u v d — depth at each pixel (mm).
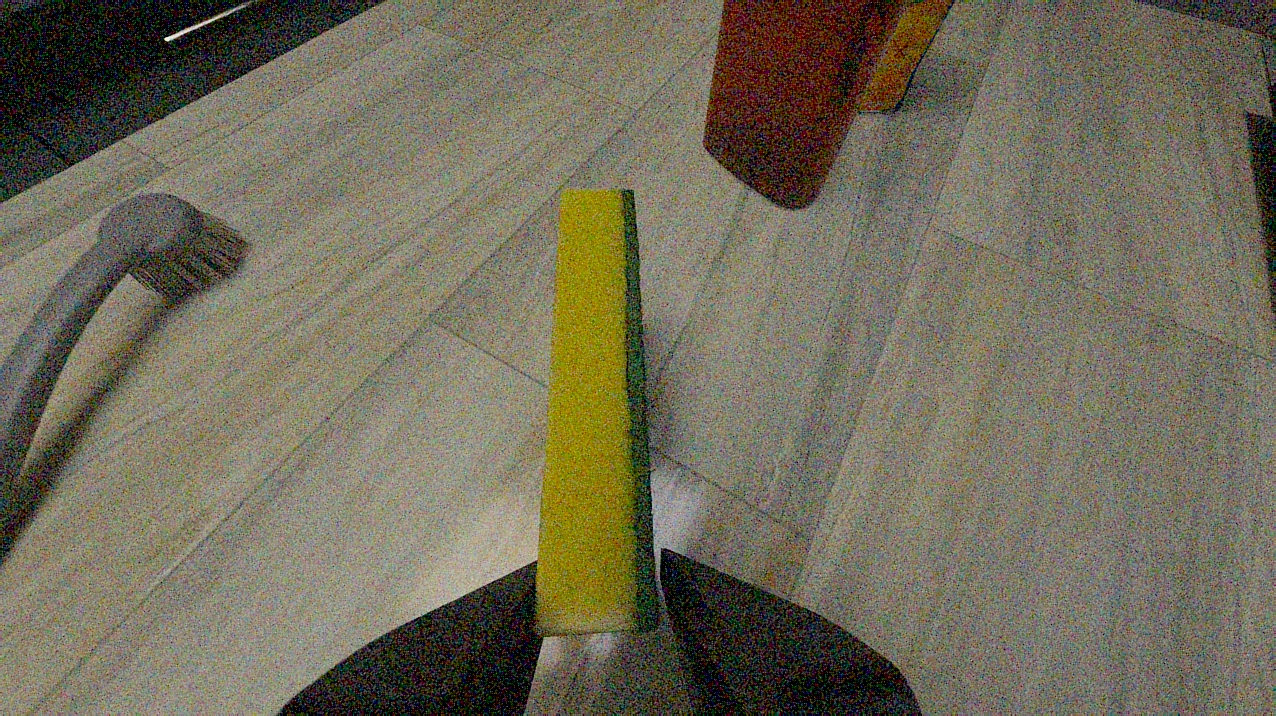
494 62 362
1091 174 323
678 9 416
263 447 205
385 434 210
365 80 344
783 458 212
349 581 181
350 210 278
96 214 269
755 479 207
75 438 204
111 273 205
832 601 184
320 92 334
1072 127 350
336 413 214
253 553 184
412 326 239
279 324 237
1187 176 326
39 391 186
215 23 393
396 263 259
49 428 206
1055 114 358
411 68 354
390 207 281
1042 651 178
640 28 397
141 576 179
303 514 192
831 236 283
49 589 175
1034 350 247
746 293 259
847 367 238
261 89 333
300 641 170
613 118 333
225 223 255
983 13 435
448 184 293
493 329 240
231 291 246
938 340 248
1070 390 236
